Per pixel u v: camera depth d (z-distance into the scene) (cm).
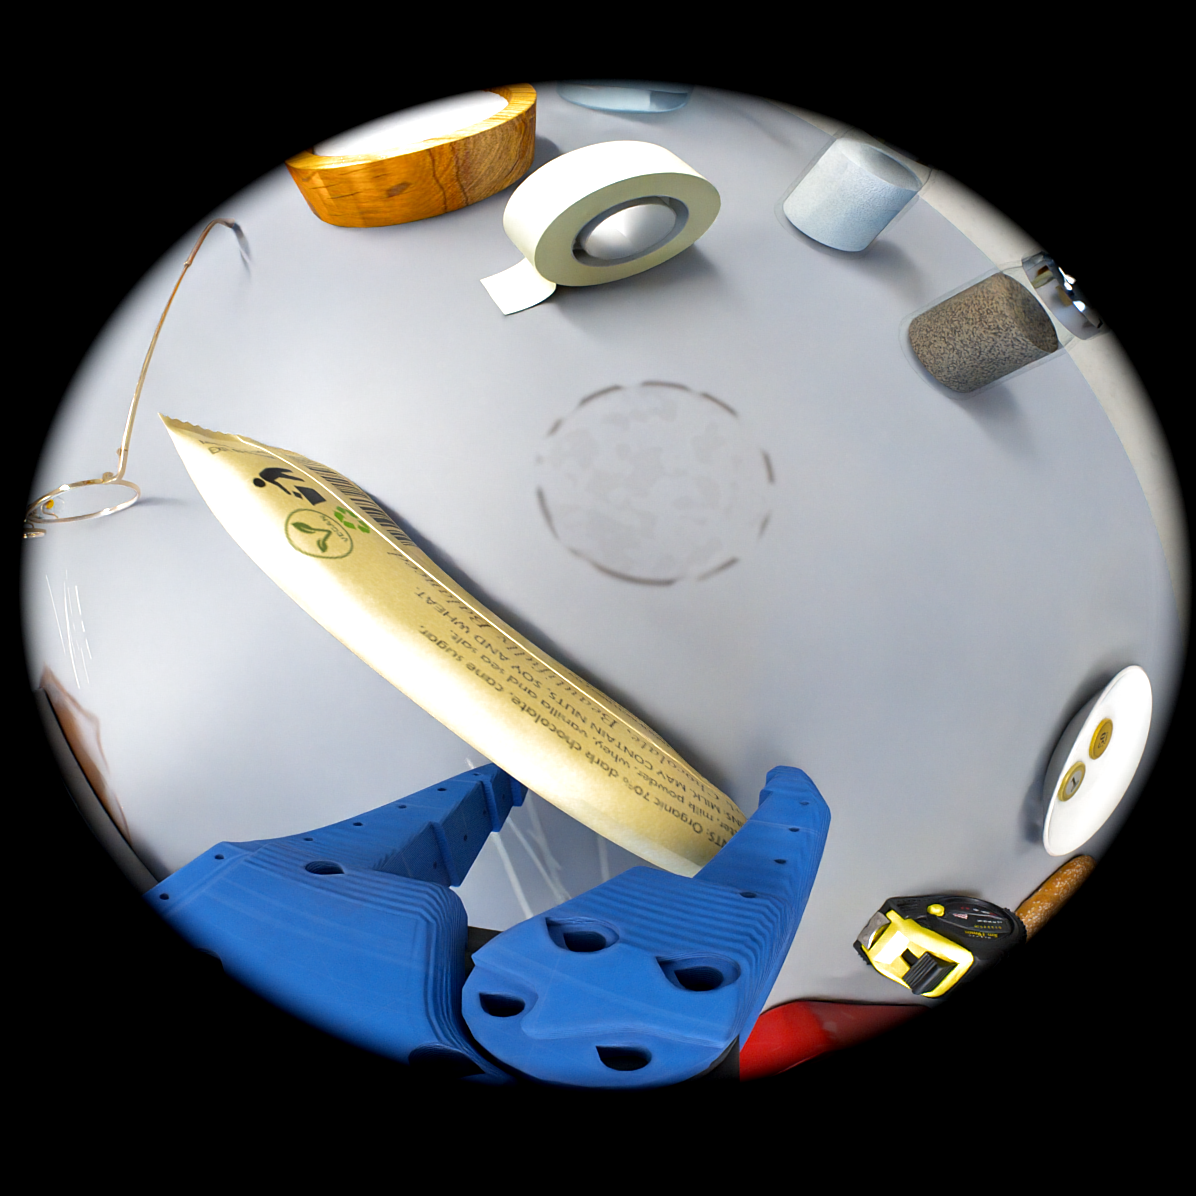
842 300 14.1
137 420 11.6
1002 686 15.1
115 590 11.7
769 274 13.8
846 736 14.4
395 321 12.7
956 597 14.7
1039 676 15.4
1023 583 15.1
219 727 12.4
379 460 12.8
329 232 12.2
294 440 12.5
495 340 13.0
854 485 14.2
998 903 16.1
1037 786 15.8
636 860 13.8
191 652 12.2
